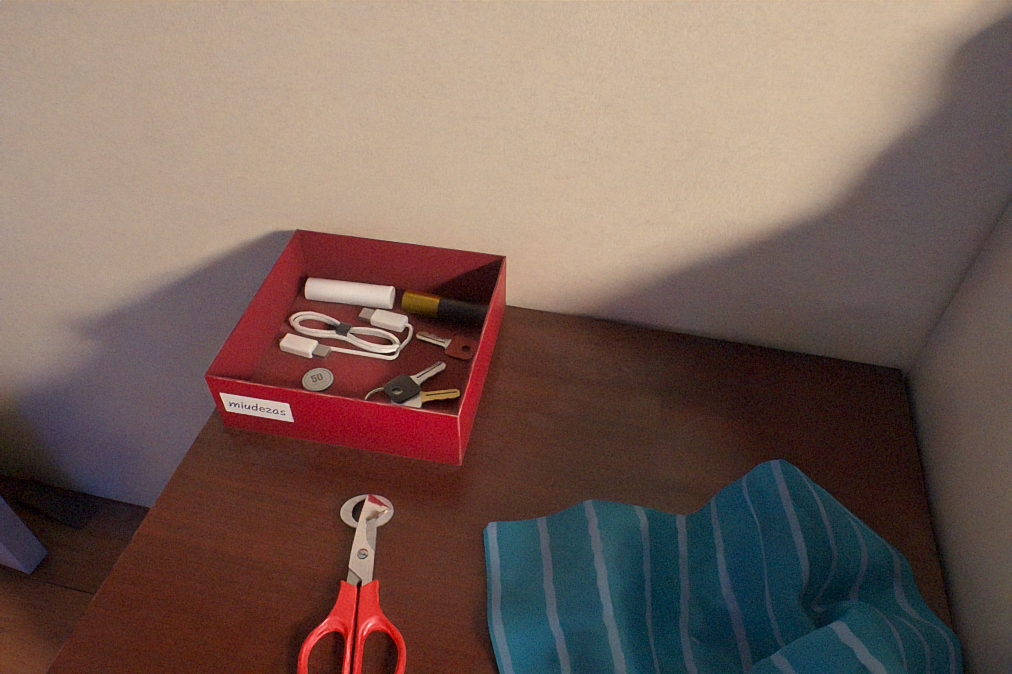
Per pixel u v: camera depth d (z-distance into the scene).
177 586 0.454
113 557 1.043
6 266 0.770
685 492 0.500
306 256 0.631
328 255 0.625
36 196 0.685
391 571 0.461
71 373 0.887
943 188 0.478
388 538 0.477
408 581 0.456
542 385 0.567
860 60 0.436
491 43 0.482
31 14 0.549
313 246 0.622
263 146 0.584
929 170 0.472
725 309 0.589
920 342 0.567
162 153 0.613
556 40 0.471
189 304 0.743
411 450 0.513
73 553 1.048
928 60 0.428
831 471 0.512
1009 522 0.411
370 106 0.536
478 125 0.526
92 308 0.786
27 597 1.002
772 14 0.430
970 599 0.438
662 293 0.593
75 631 0.435
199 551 0.470
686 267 0.570
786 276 0.554
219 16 0.514
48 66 0.578
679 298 0.592
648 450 0.525
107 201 0.668
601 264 0.587
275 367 0.575
